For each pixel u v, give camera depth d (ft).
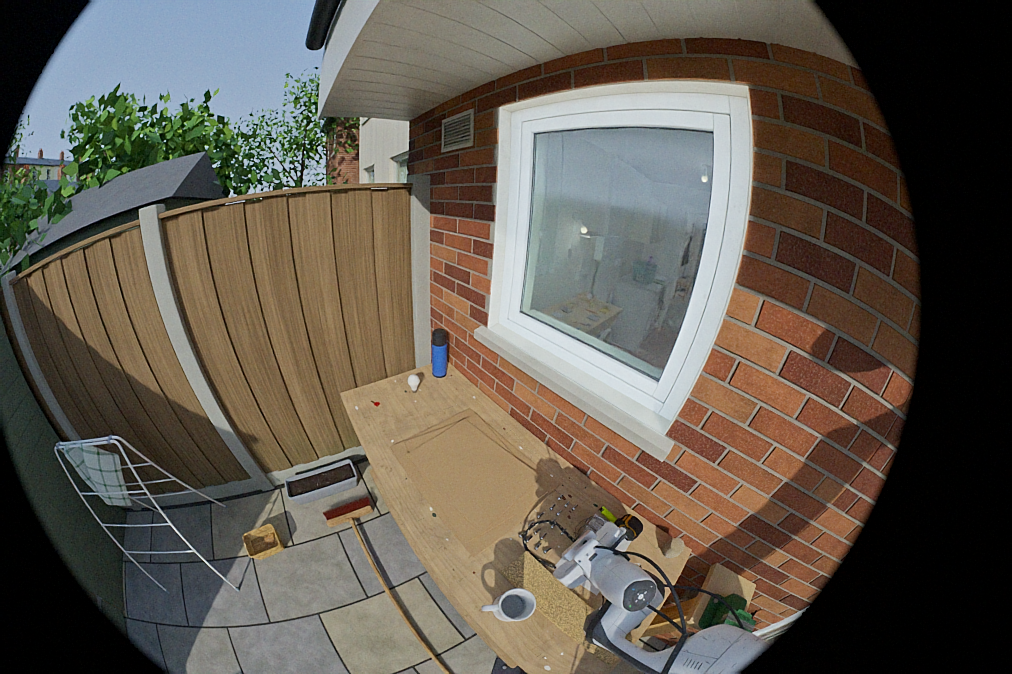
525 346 3.254
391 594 2.530
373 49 1.742
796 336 0.729
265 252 3.184
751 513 0.773
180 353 2.585
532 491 2.347
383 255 4.310
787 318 0.796
